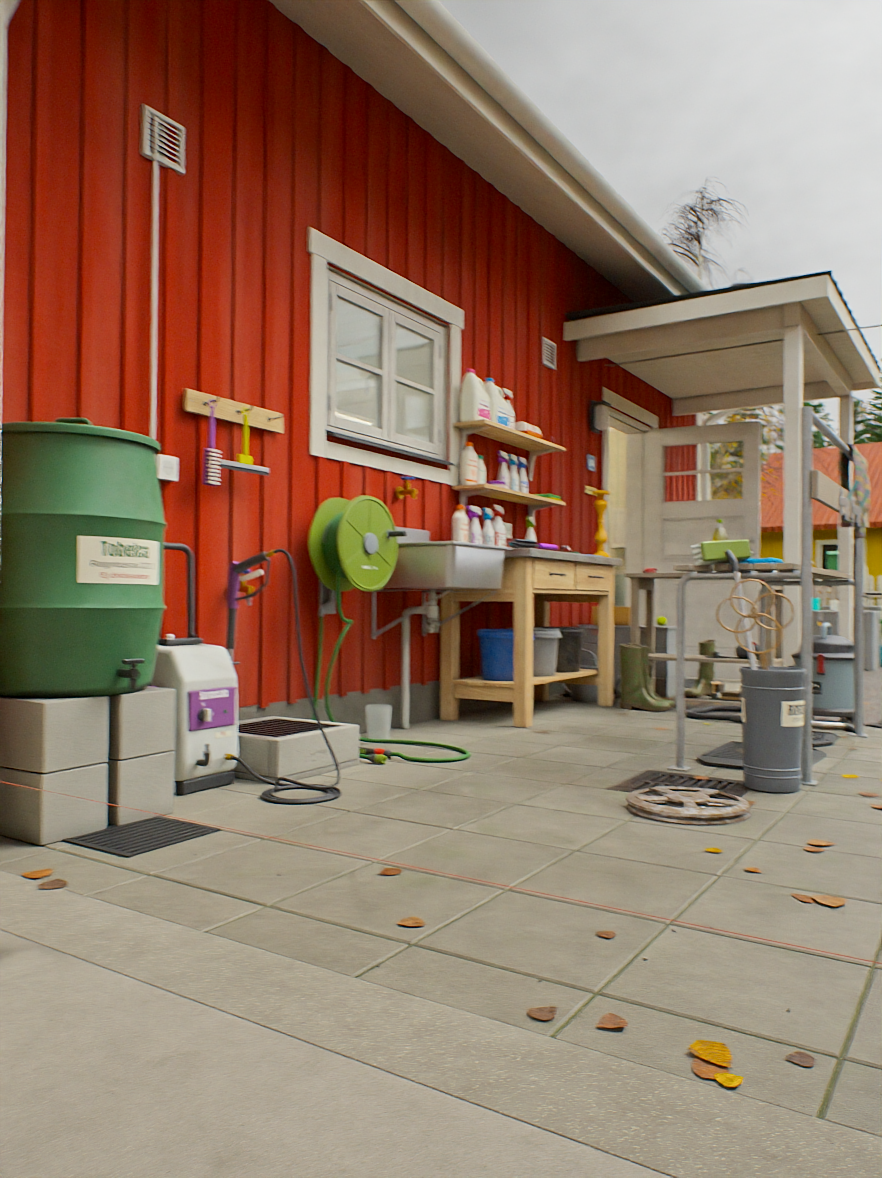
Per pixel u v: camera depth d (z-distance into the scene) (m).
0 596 2.227
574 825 2.420
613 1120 1.042
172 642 2.860
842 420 7.035
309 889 1.879
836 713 4.365
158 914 1.714
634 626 5.351
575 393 6.081
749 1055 1.196
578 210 4.878
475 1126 1.028
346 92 3.940
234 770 3.028
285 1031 1.251
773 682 2.837
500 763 3.341
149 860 2.067
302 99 3.692
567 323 5.873
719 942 1.593
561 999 1.360
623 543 8.664
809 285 5.050
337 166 3.907
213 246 3.293
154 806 2.464
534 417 5.548
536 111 3.939
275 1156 0.970
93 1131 1.013
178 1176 0.935
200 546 3.220
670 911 1.752
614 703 5.333
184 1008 1.319
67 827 2.235
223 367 3.334
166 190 3.094
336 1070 1.148
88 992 1.370
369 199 4.082
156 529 2.444
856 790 2.898
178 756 2.742
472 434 4.898
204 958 1.503
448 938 1.603
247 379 3.440
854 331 5.881
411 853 2.139
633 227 5.079
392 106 4.236
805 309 5.403
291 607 3.631
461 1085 1.115
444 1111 1.058
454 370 4.713
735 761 3.327
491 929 1.648
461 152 4.646
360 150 4.047
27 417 2.664
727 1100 1.085
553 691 5.782
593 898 1.825
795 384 5.261
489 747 3.700
